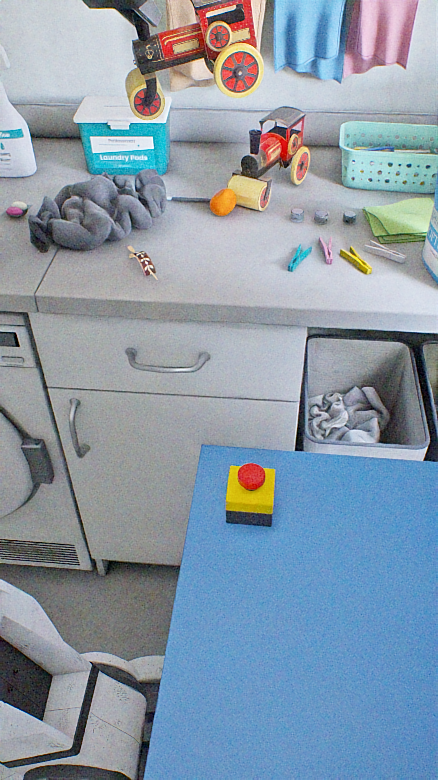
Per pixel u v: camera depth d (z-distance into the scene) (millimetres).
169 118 1350
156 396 1190
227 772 716
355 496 992
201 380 1152
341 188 1302
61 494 1450
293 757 727
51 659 793
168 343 1101
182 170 1369
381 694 776
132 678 880
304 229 1184
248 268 1090
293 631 835
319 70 1312
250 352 1098
